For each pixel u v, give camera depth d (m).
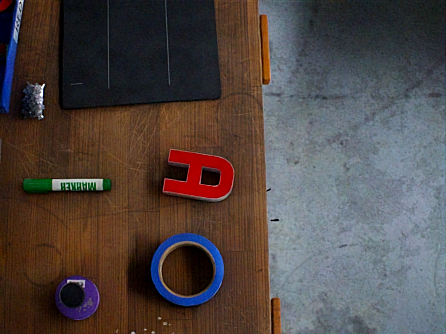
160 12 1.134
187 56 1.114
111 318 1.006
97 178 1.062
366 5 2.165
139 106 1.094
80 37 1.118
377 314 1.907
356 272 1.938
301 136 2.040
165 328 1.005
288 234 1.962
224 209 1.054
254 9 1.146
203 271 1.029
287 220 1.972
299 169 2.013
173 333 1.002
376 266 1.944
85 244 1.034
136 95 1.094
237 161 1.075
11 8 1.121
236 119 1.093
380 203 1.993
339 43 2.124
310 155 2.025
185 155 1.055
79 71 1.102
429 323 1.903
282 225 1.968
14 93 1.095
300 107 2.064
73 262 1.026
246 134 1.087
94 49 1.113
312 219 1.975
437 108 2.078
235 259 1.035
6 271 1.019
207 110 1.096
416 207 1.992
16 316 1.002
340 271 1.937
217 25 1.136
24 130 1.079
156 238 1.040
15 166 1.063
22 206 1.046
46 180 1.040
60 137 1.077
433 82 2.100
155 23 1.128
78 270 1.023
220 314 1.013
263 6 2.150
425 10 2.169
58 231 1.038
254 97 1.104
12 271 1.019
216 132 1.086
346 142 2.039
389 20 2.153
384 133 2.050
